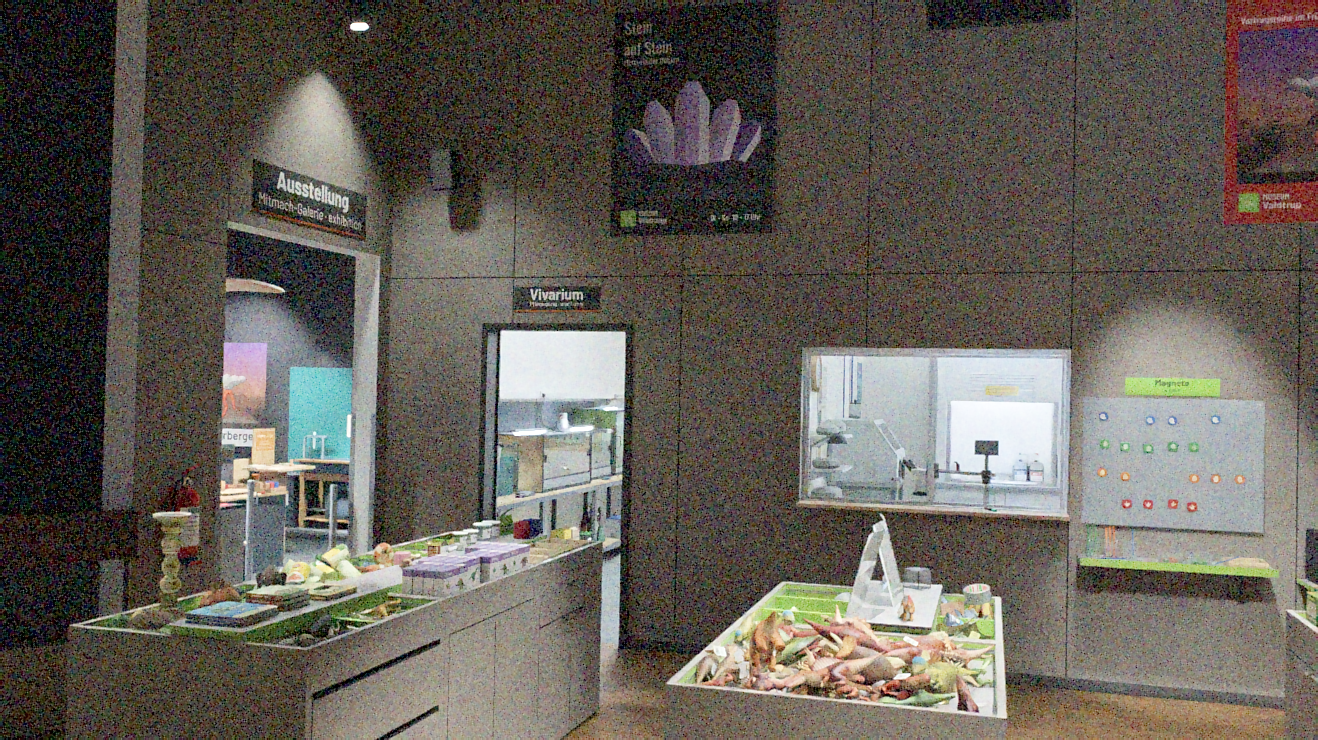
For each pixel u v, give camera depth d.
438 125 7.747
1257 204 6.215
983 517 6.636
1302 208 6.150
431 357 7.722
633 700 6.041
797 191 7.005
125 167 5.566
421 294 7.756
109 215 5.588
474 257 7.644
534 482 9.495
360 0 6.900
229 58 6.141
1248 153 6.234
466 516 7.618
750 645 3.209
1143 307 6.407
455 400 7.662
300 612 3.671
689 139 7.180
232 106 6.171
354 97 7.344
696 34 7.182
